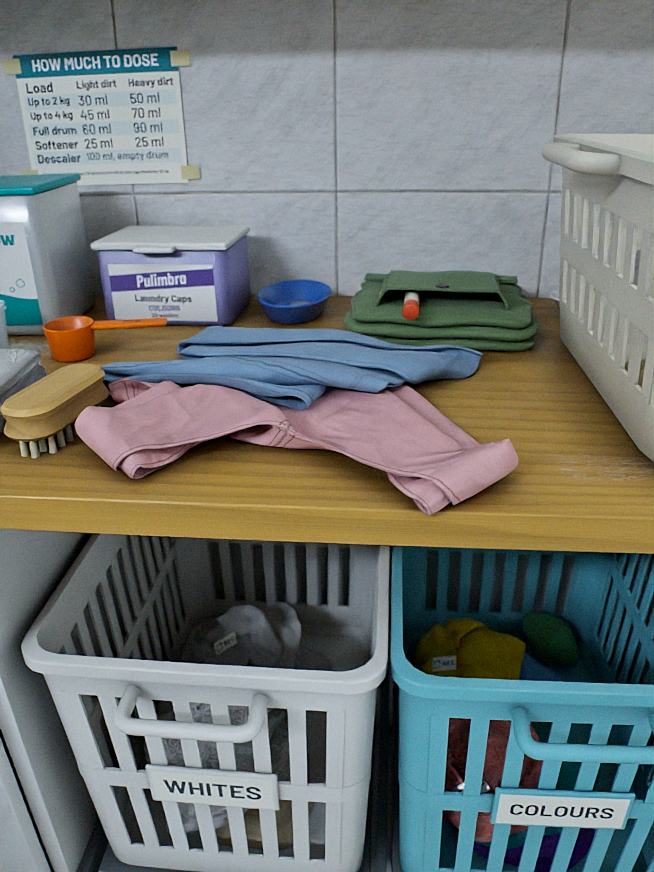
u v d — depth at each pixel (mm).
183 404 516
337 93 775
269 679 551
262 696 562
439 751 587
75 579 675
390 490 450
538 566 981
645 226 432
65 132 816
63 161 832
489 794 614
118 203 852
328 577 1021
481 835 660
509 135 778
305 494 447
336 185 822
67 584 657
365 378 553
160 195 844
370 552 985
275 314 759
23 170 840
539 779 597
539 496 440
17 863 675
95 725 712
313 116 788
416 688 543
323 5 735
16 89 800
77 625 678
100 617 730
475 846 742
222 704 581
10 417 480
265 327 764
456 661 899
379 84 766
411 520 431
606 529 422
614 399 522
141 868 732
